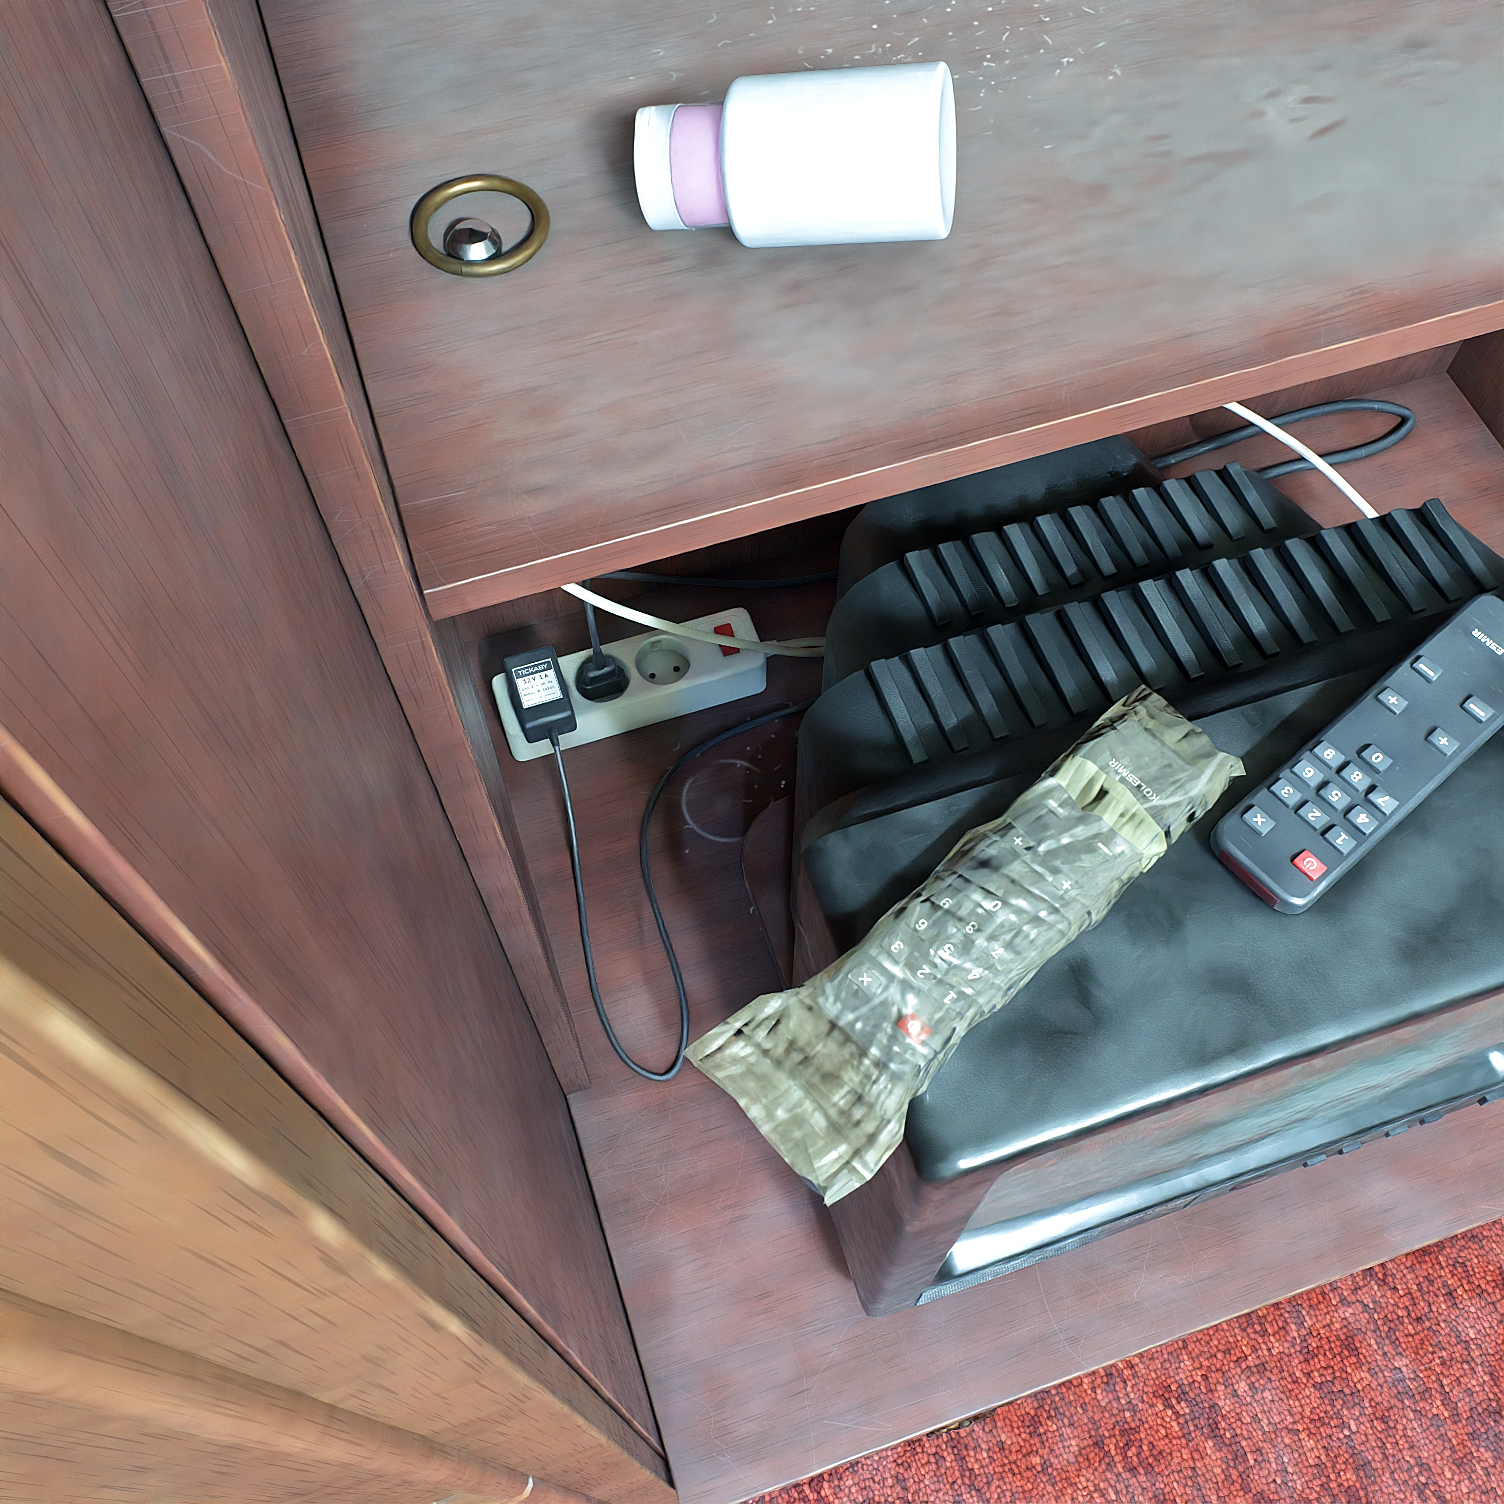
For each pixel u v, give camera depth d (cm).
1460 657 63.6
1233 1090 63.6
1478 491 121.6
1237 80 62.3
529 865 105.9
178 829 15.4
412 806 45.7
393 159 60.2
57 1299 16.6
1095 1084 56.7
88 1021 11.5
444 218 58.6
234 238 34.4
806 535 117.6
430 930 39.7
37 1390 17.2
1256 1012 58.0
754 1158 96.0
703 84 62.4
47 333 16.2
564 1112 91.2
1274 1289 92.1
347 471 42.1
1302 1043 57.5
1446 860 61.1
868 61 63.0
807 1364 90.1
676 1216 94.3
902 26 64.1
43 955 10.9
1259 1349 136.7
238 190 33.4
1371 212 58.6
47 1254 15.2
